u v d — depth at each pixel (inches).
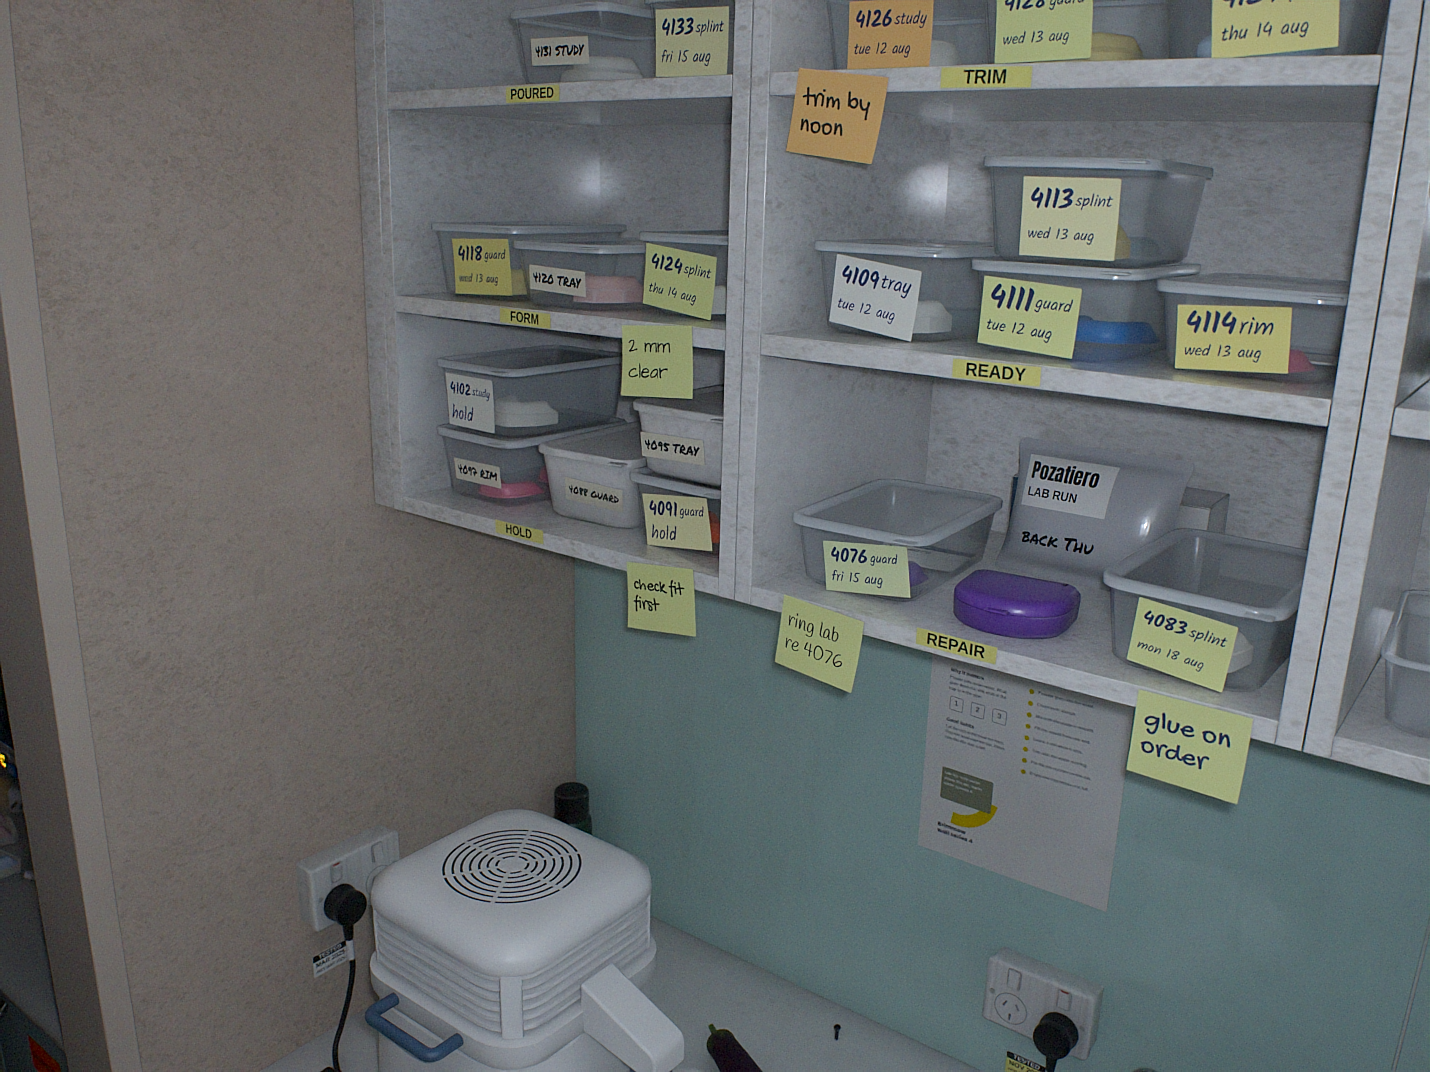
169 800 44.47
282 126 43.02
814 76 33.26
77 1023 45.42
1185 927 44.34
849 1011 55.18
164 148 39.69
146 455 41.29
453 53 46.13
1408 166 25.08
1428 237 26.08
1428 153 24.80
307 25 43.00
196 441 42.71
